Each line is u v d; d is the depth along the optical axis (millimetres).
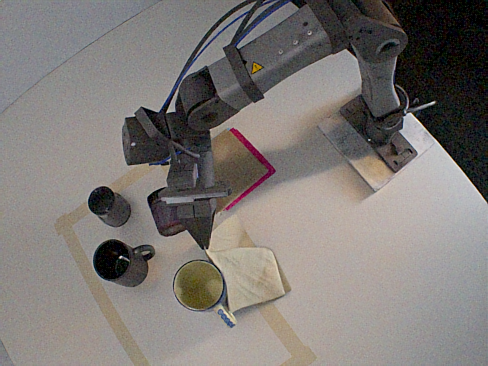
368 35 431
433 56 1835
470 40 1866
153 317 742
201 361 704
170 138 537
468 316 676
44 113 947
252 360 697
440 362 650
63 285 778
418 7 1913
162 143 531
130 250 698
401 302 708
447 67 1805
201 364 702
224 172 819
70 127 920
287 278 748
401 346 676
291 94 892
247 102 504
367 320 703
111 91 945
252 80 468
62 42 945
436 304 697
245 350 705
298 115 871
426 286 713
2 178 891
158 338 726
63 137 912
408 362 662
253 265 708
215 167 825
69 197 851
